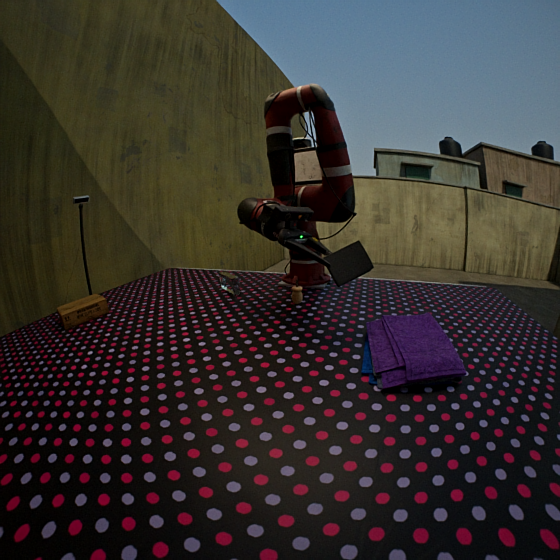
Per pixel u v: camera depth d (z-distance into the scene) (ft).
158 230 7.614
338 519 0.503
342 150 2.236
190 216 9.109
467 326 1.773
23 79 1.855
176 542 0.383
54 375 1.160
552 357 0.896
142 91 5.304
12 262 2.816
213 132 9.566
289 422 1.079
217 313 2.503
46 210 3.573
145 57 4.682
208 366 1.582
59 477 0.463
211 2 5.999
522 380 0.858
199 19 5.930
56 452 0.576
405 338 1.508
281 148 2.376
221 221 11.169
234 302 2.808
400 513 0.458
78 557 0.233
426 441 0.779
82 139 4.010
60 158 3.560
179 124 7.495
